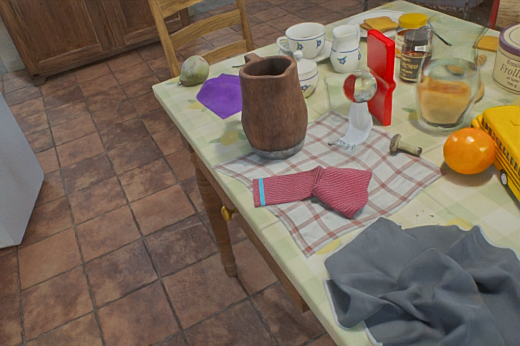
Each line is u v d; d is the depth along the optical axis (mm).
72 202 2127
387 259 641
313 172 826
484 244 647
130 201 2069
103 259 1807
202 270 1686
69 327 1574
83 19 3148
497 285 586
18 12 2955
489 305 575
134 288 1667
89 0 3102
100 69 3328
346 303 607
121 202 2072
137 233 1895
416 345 547
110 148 2451
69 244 1905
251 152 913
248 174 859
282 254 694
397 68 1098
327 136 918
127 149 2418
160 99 1174
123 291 1664
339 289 628
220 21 1723
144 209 2010
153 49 3481
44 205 2141
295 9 3704
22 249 1924
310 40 1142
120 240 1877
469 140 725
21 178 2062
